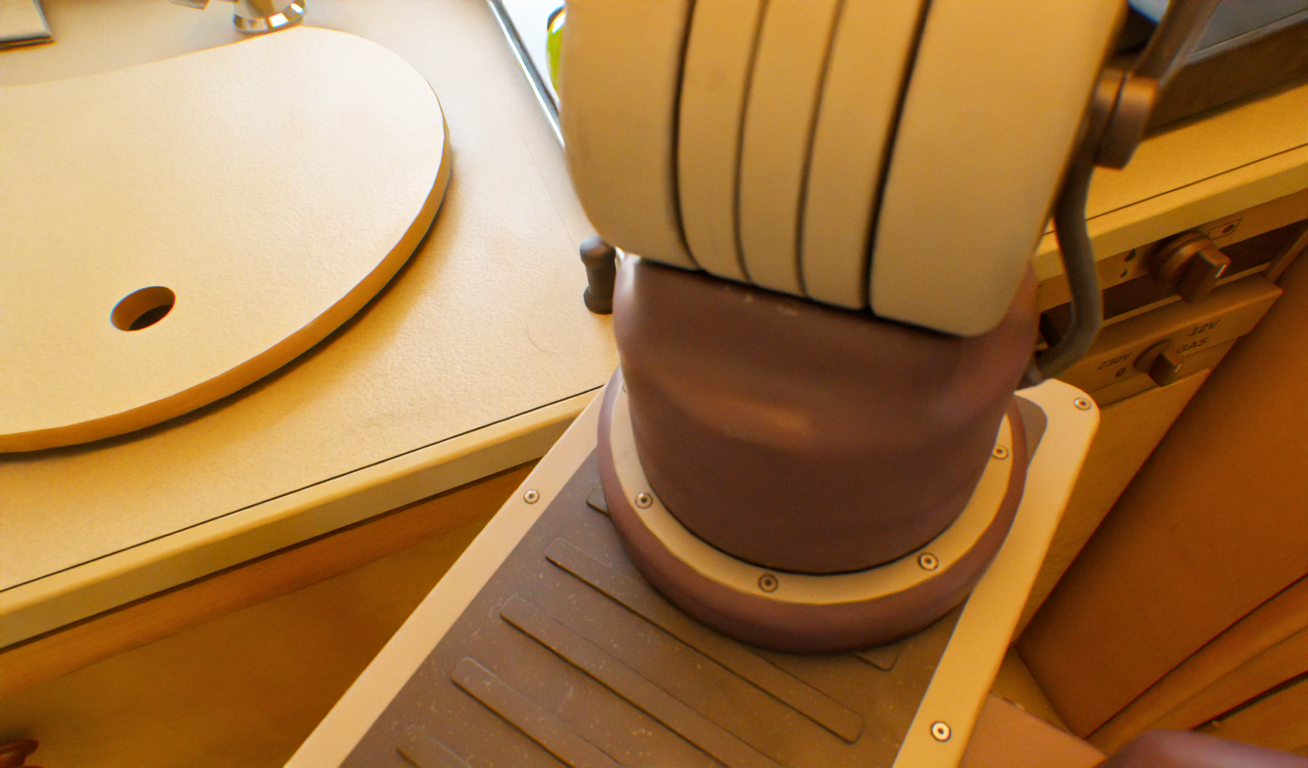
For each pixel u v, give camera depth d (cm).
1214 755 16.9
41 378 41.9
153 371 41.6
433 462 39.5
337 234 46.8
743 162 13.1
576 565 25.0
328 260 45.5
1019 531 24.6
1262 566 71.4
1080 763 22.7
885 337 15.8
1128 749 18.1
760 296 16.5
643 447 22.1
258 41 61.3
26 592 37.1
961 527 22.1
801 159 12.7
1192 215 46.7
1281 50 46.9
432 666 23.6
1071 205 15.9
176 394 40.5
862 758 21.1
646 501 23.4
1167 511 79.4
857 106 12.0
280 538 39.6
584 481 26.9
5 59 66.0
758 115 12.6
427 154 50.8
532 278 46.6
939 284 13.3
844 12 11.7
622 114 13.6
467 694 23.0
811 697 22.0
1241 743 17.2
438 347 44.0
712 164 13.4
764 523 20.0
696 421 18.0
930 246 12.7
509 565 25.3
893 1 11.5
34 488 40.6
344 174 50.3
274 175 50.8
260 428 41.6
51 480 40.8
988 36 11.1
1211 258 46.9
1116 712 99.5
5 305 45.5
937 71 11.4
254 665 49.3
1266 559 70.7
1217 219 49.3
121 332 43.5
